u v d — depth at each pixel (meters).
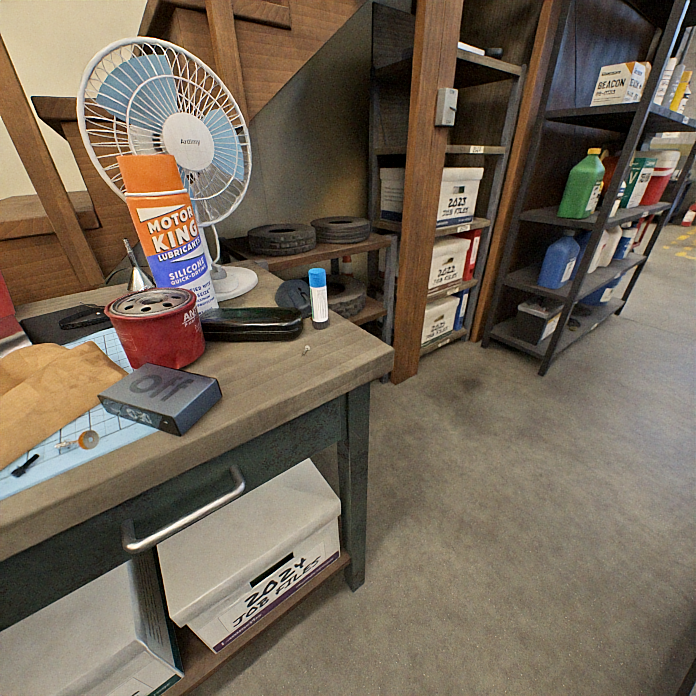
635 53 1.761
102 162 0.629
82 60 1.120
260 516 0.601
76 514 0.256
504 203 1.612
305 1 0.715
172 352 0.367
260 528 0.581
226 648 0.615
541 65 1.303
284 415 0.357
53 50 1.067
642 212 1.592
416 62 0.979
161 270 0.440
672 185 5.762
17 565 0.270
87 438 0.275
